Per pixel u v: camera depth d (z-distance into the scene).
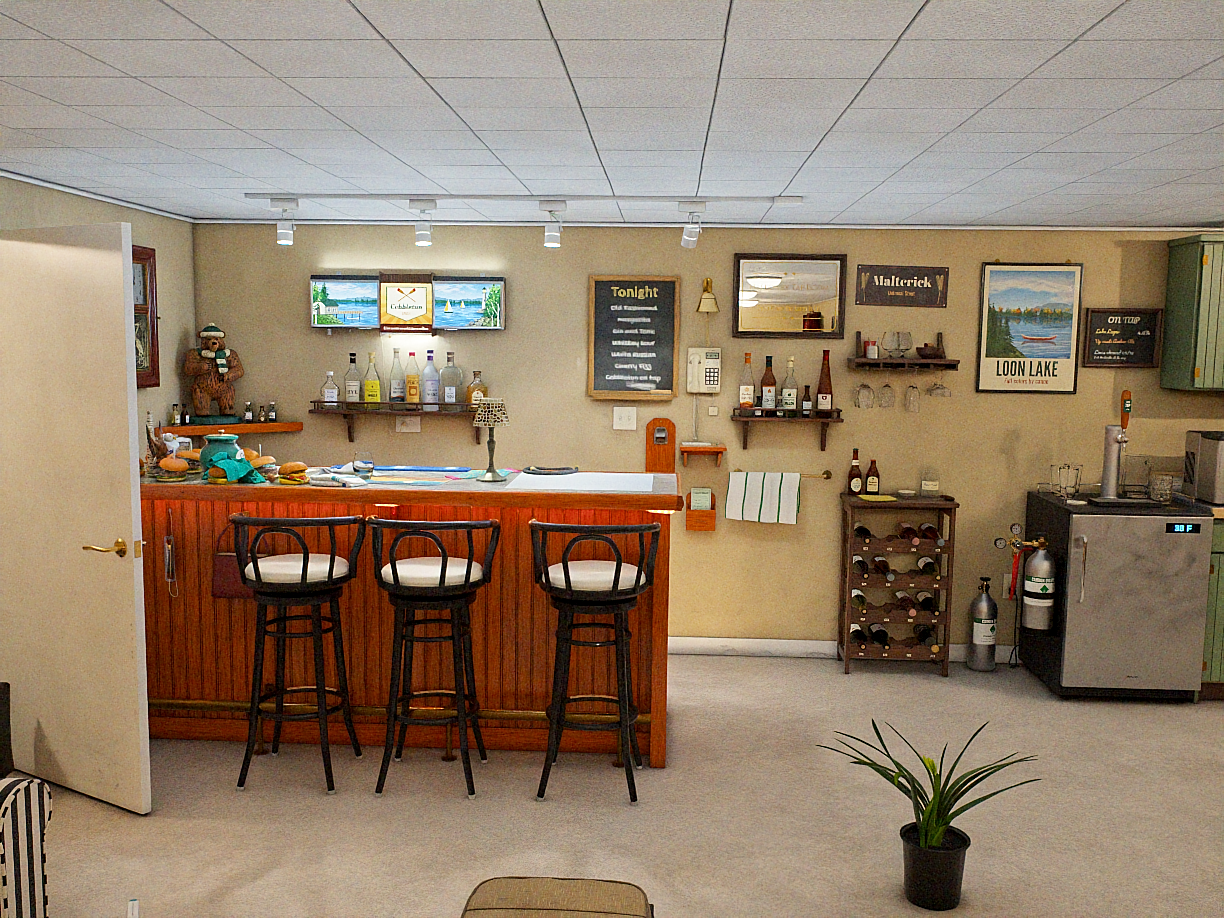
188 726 4.421
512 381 5.631
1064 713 4.889
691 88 2.559
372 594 4.328
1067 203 4.540
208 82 2.563
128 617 3.651
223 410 5.581
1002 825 3.744
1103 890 3.307
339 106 2.818
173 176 4.116
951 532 5.316
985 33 2.069
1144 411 5.484
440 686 4.360
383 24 2.066
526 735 4.352
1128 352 5.440
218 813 3.754
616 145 3.330
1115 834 3.687
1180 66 2.297
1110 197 4.337
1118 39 2.096
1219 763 4.327
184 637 4.388
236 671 4.393
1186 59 2.240
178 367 5.500
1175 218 5.026
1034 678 5.395
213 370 5.490
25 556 3.926
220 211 5.279
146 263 5.033
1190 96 2.570
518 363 5.620
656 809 3.833
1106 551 4.916
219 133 3.214
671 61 2.311
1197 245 5.098
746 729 4.634
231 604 4.367
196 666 4.399
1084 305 5.442
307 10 1.983
